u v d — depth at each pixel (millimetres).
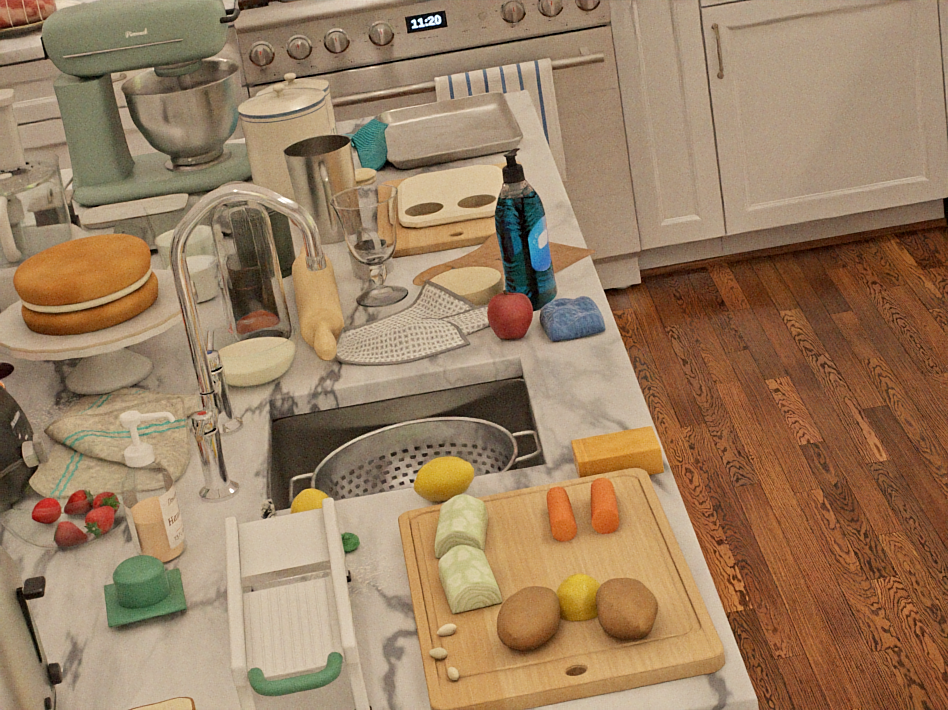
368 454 2956
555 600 2184
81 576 2525
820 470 4474
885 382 4822
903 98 5439
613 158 5353
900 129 5470
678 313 5387
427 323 3008
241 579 2273
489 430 2917
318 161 3429
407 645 2260
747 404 4829
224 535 2567
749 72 5381
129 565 2404
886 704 3635
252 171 3661
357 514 2565
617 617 2139
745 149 5459
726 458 4594
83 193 3872
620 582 2172
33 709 2149
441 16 5180
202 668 2281
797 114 5433
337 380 2957
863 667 3753
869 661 3768
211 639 2336
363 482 2951
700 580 2290
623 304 5500
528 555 2361
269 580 2261
